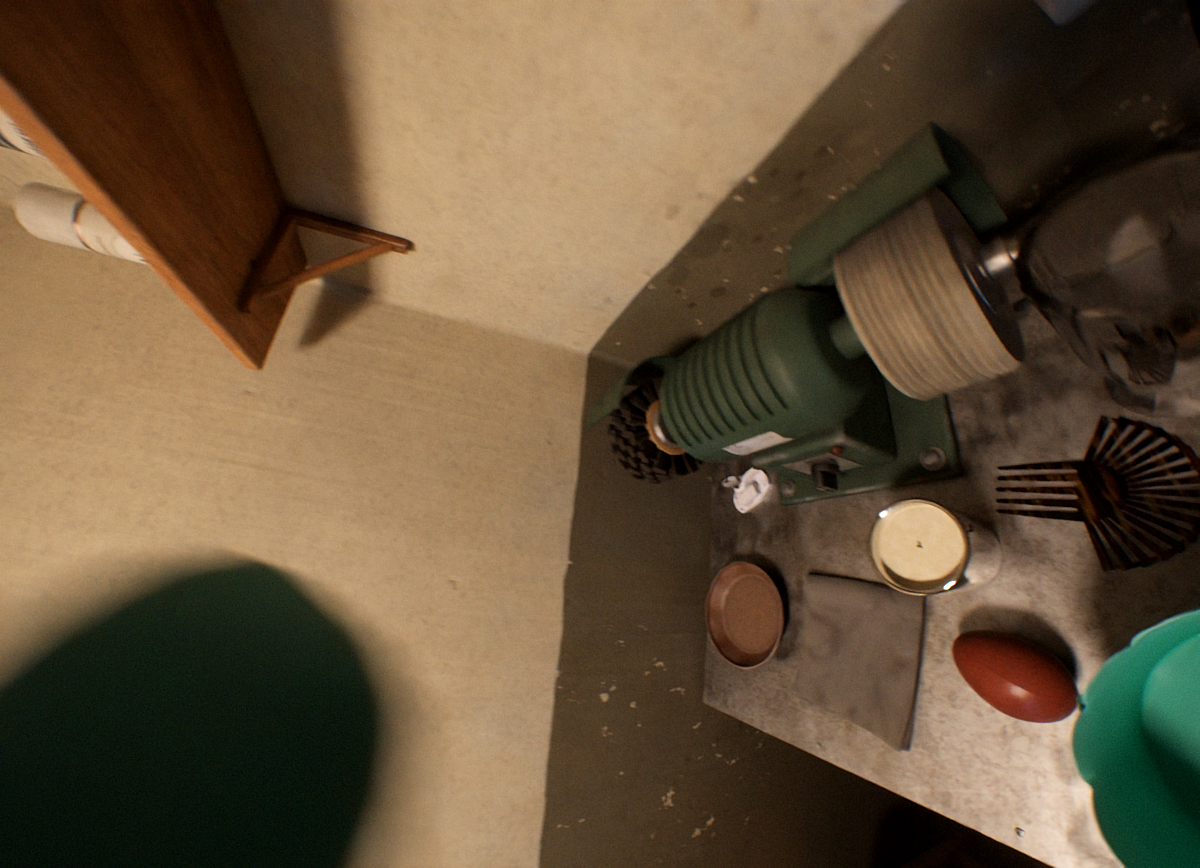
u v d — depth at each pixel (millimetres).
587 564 537
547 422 564
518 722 446
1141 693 172
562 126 274
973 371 179
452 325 537
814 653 393
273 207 326
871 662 334
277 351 430
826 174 284
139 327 367
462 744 413
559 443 564
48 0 114
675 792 501
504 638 467
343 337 469
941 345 175
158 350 372
